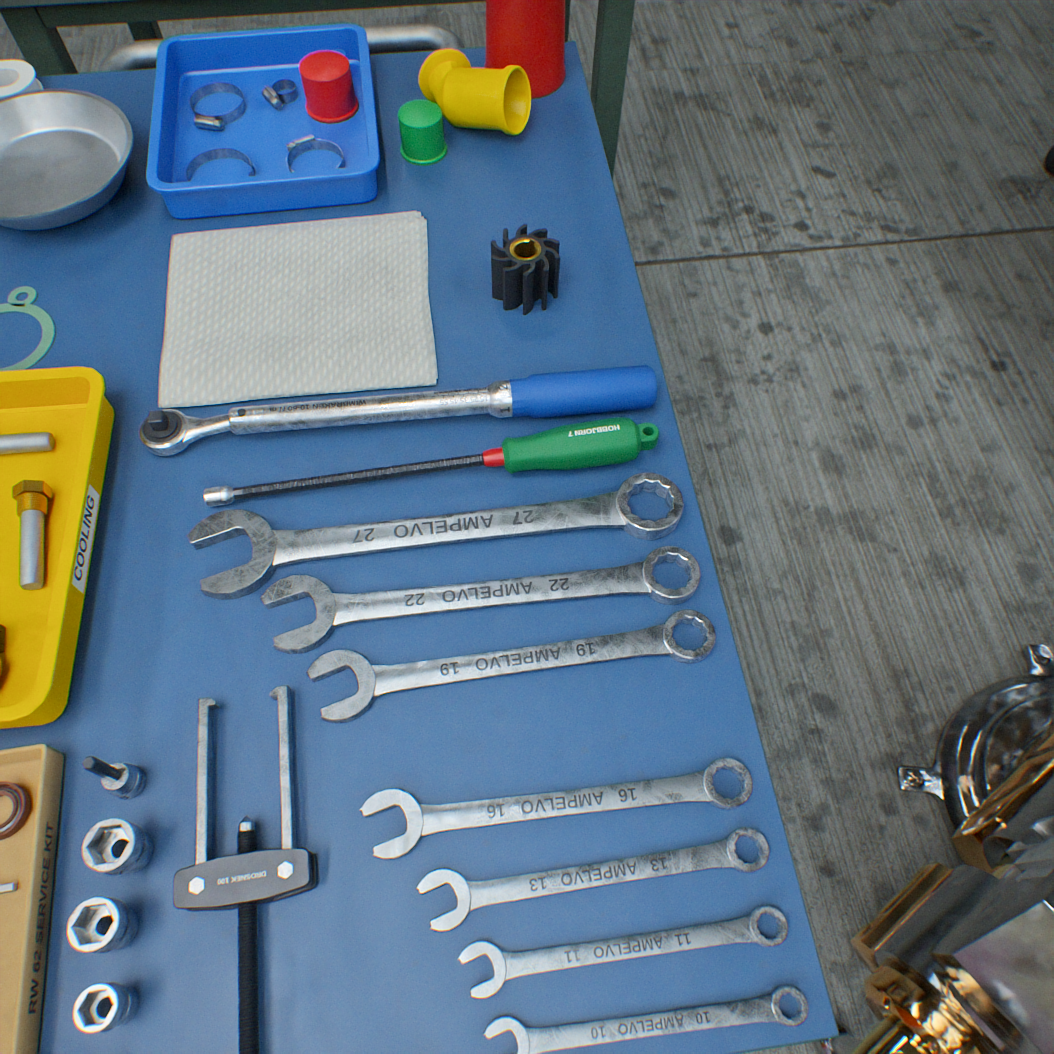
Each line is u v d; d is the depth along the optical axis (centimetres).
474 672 48.7
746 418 163.2
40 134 69.0
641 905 43.7
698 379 167.5
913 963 91.2
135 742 47.2
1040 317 176.9
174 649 49.9
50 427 56.8
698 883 44.2
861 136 203.8
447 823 44.8
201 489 55.1
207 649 49.9
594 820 45.7
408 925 43.1
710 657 50.2
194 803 45.7
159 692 48.6
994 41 223.1
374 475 54.3
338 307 62.2
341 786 46.3
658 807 46.0
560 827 45.5
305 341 60.2
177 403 57.9
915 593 146.0
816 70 215.8
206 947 42.4
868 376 168.6
